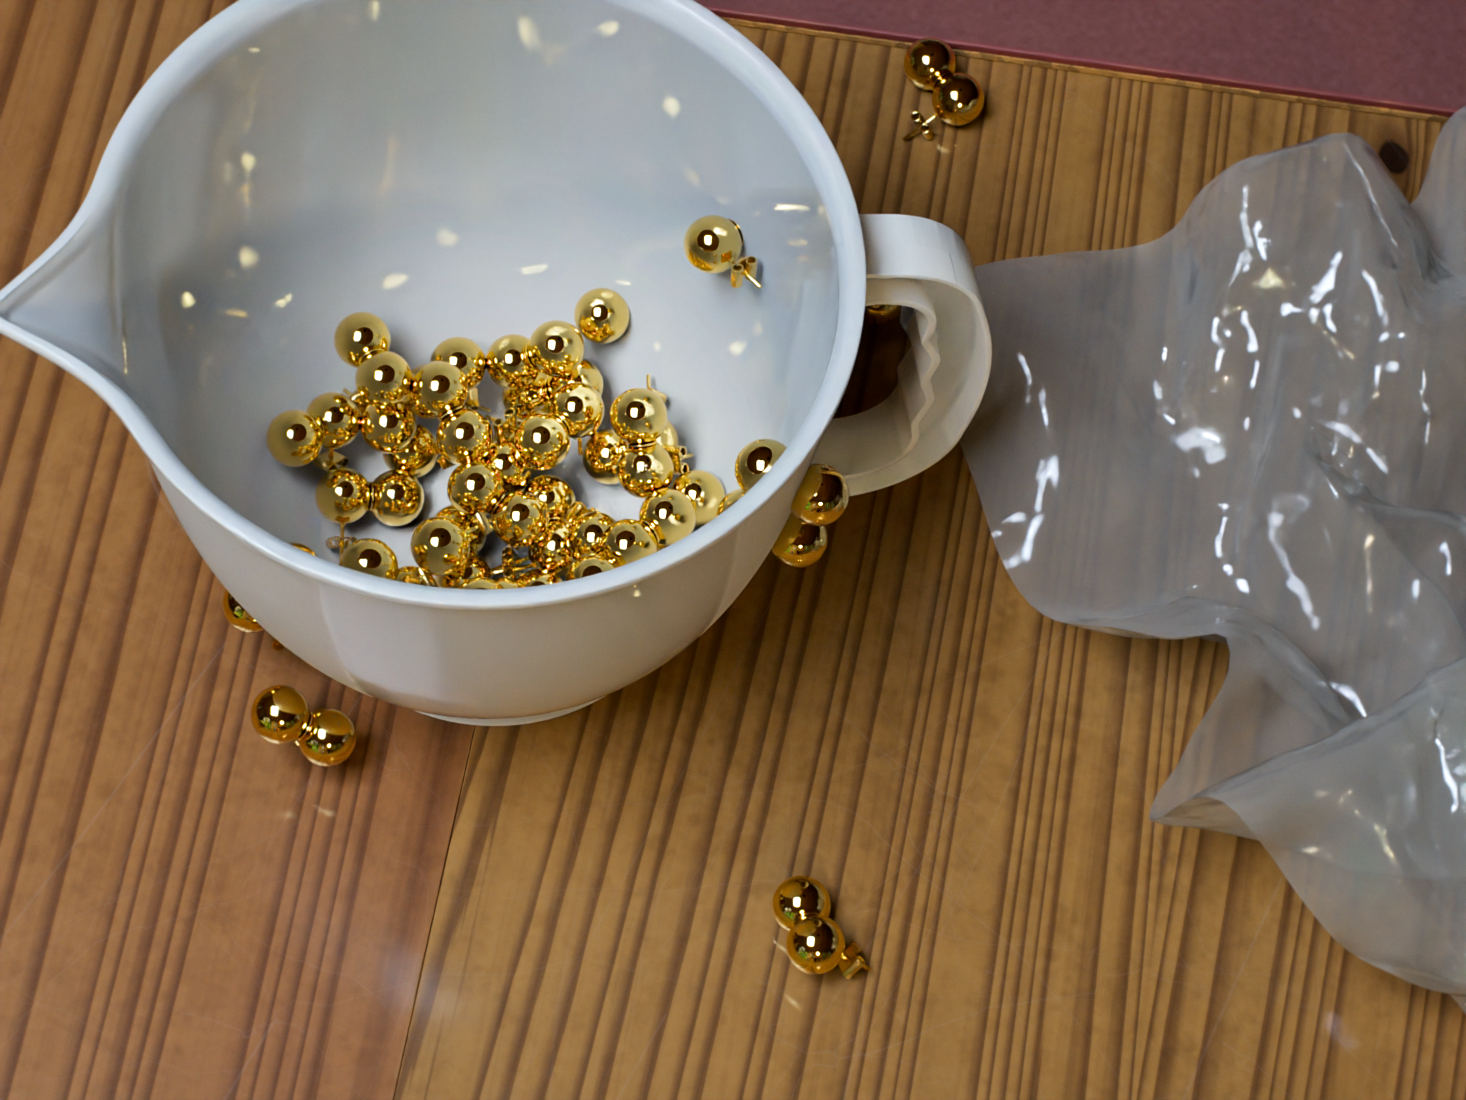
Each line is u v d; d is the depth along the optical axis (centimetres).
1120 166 84.0
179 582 78.5
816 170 70.5
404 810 76.2
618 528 75.2
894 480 78.3
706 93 73.0
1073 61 84.7
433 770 76.6
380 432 77.1
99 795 76.2
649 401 76.0
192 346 74.5
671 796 76.5
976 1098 73.7
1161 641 78.5
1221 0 85.5
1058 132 84.3
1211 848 76.3
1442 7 85.6
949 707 77.6
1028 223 83.2
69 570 78.5
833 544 79.3
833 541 79.4
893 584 78.9
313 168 75.4
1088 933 75.4
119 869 75.4
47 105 83.9
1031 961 75.1
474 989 74.5
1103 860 76.1
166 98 69.8
